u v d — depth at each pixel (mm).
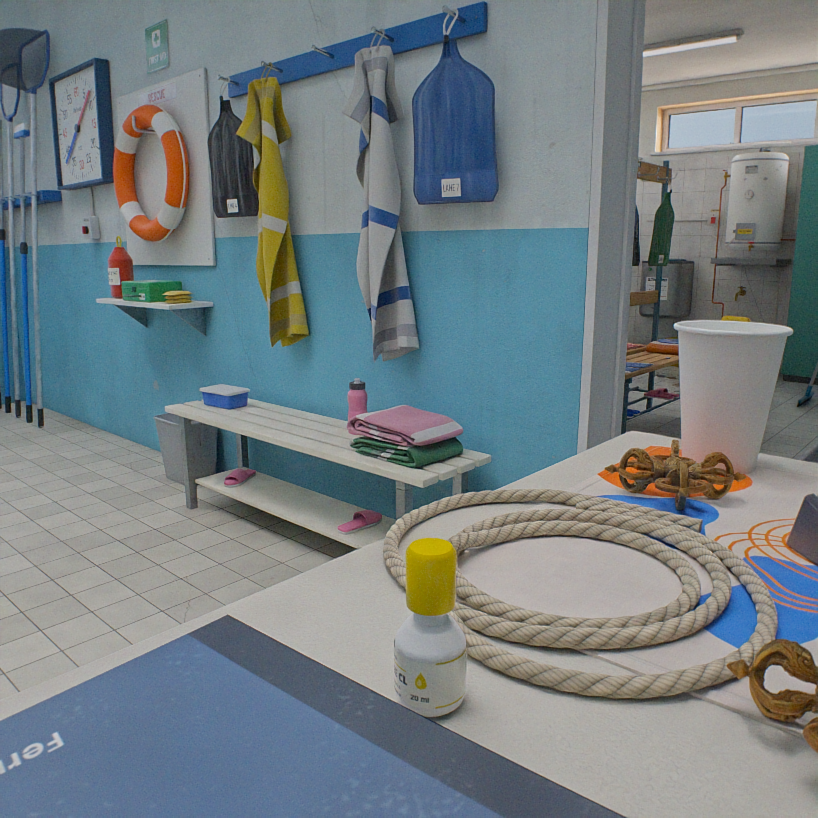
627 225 1903
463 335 2170
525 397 2055
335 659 305
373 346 2279
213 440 3148
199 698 252
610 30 1705
